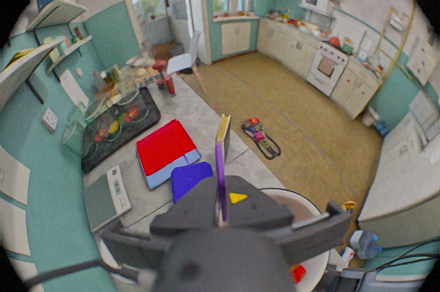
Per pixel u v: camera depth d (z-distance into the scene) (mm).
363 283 66
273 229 60
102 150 414
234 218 64
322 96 1839
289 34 1651
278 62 2371
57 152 250
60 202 190
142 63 885
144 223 299
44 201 126
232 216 66
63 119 326
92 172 370
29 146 113
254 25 2029
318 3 953
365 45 953
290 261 52
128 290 183
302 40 1546
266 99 1751
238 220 62
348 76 1269
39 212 93
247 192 103
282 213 62
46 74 191
